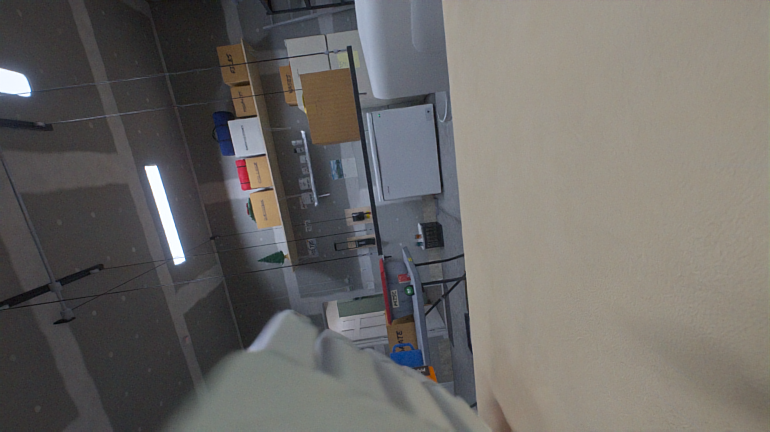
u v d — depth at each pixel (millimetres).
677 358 195
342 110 1837
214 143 4346
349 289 4915
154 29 3973
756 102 137
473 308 662
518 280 415
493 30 379
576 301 293
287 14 4051
